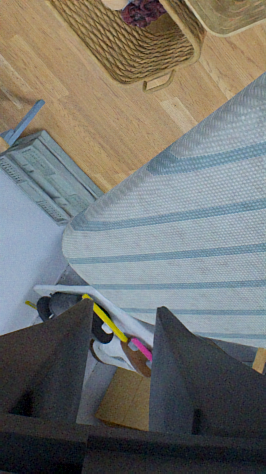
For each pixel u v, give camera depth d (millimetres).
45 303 1852
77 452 56
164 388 101
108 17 1267
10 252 1940
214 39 1289
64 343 96
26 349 88
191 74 1395
